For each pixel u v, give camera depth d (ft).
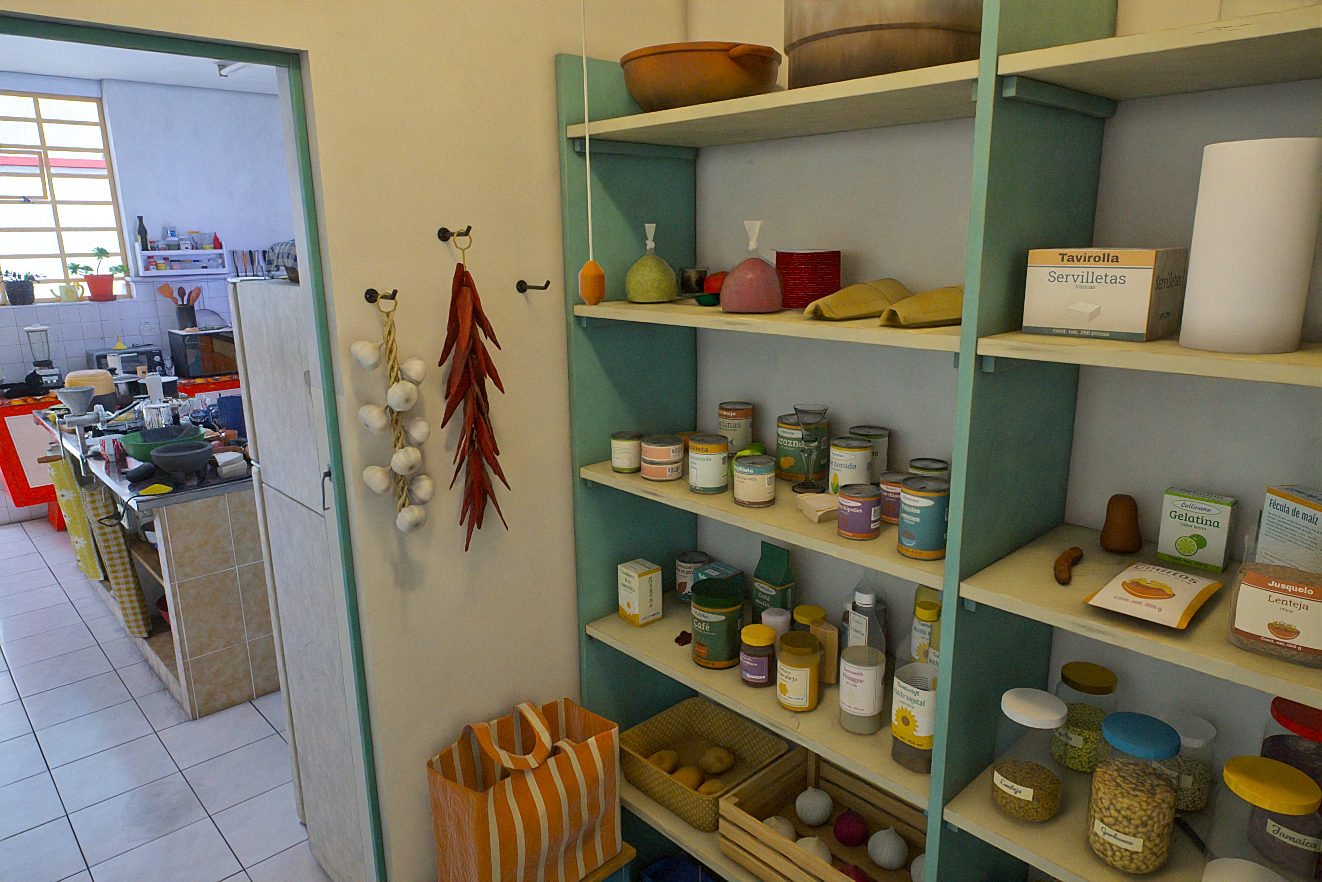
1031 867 5.177
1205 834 3.947
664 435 5.716
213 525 10.028
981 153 3.462
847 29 3.889
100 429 11.485
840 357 5.554
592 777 5.526
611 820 5.792
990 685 4.323
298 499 6.442
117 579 11.350
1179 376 4.134
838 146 5.295
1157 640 3.308
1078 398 4.499
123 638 12.380
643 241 5.951
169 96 18.212
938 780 4.141
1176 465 4.211
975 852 4.547
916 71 3.618
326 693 6.741
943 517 4.100
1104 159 4.211
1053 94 3.615
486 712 5.779
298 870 7.792
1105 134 4.189
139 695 10.823
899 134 4.984
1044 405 4.221
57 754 9.603
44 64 15.927
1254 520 4.008
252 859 7.938
